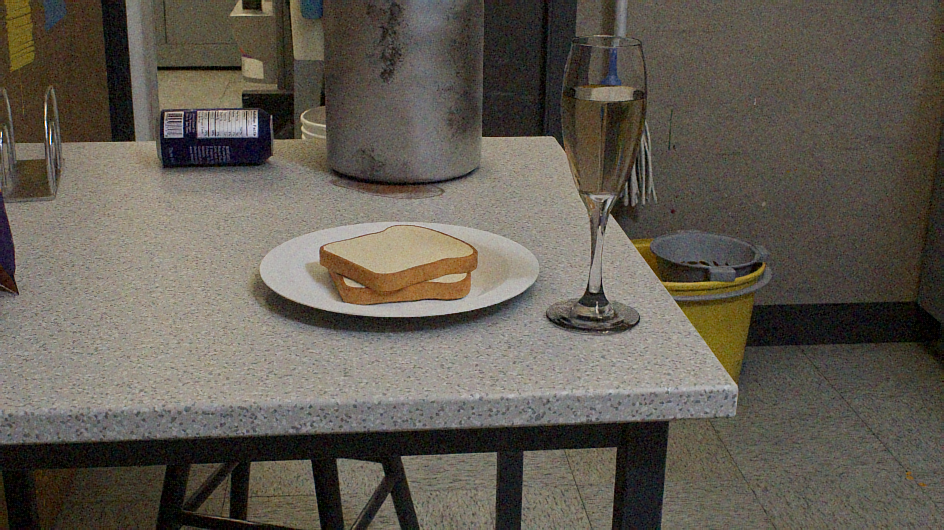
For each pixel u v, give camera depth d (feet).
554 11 8.052
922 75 8.483
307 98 11.193
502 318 3.000
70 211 3.767
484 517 6.726
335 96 4.087
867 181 8.703
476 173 4.258
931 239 8.734
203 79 18.180
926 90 8.522
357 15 3.924
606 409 2.636
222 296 3.108
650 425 2.792
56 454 2.672
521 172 4.280
